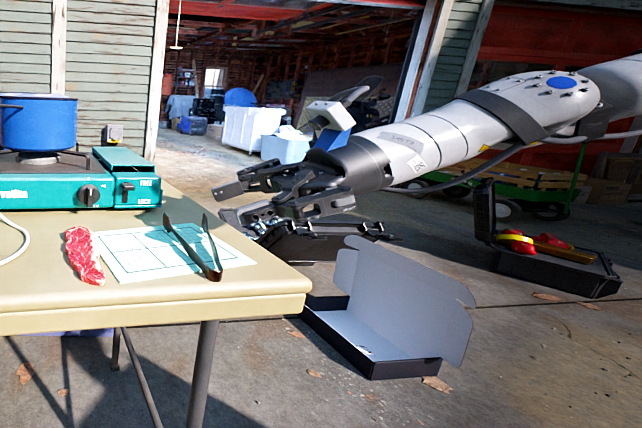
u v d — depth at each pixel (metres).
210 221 0.536
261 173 0.401
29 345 1.090
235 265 0.389
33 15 2.499
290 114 9.195
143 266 0.379
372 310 1.227
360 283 1.270
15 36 2.519
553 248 1.634
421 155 0.331
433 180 3.049
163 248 0.427
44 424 0.830
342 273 1.335
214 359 1.057
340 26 7.261
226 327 1.210
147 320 0.347
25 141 0.571
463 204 2.934
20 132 0.569
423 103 3.075
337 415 0.881
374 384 0.984
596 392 0.982
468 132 0.328
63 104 0.576
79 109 2.723
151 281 0.352
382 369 0.988
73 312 0.331
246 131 5.315
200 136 7.959
